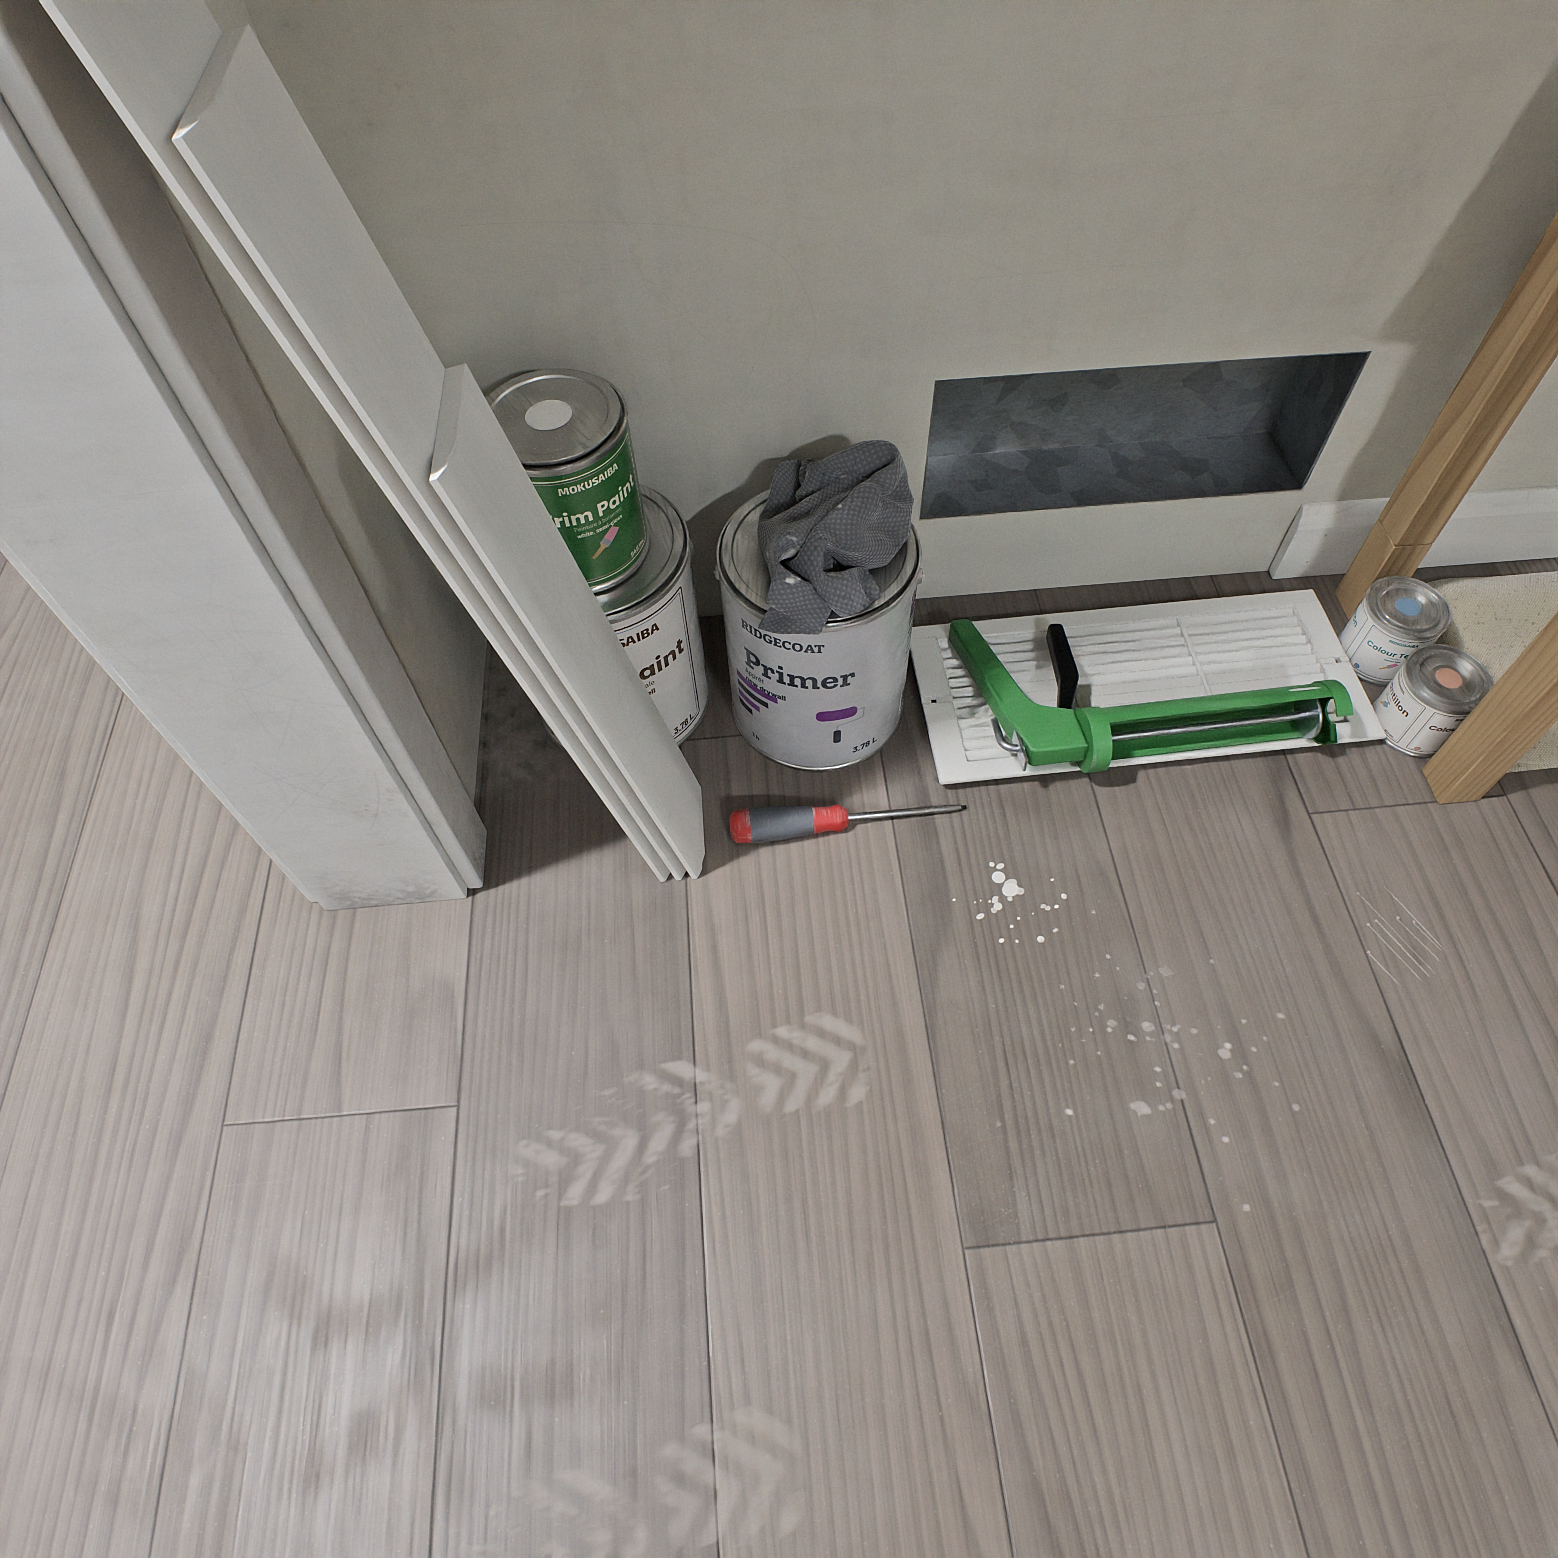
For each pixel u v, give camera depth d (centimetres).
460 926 87.5
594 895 88.7
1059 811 91.9
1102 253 75.8
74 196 39.7
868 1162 76.6
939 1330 70.5
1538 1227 72.7
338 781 72.9
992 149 68.9
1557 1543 62.9
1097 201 72.4
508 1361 70.2
